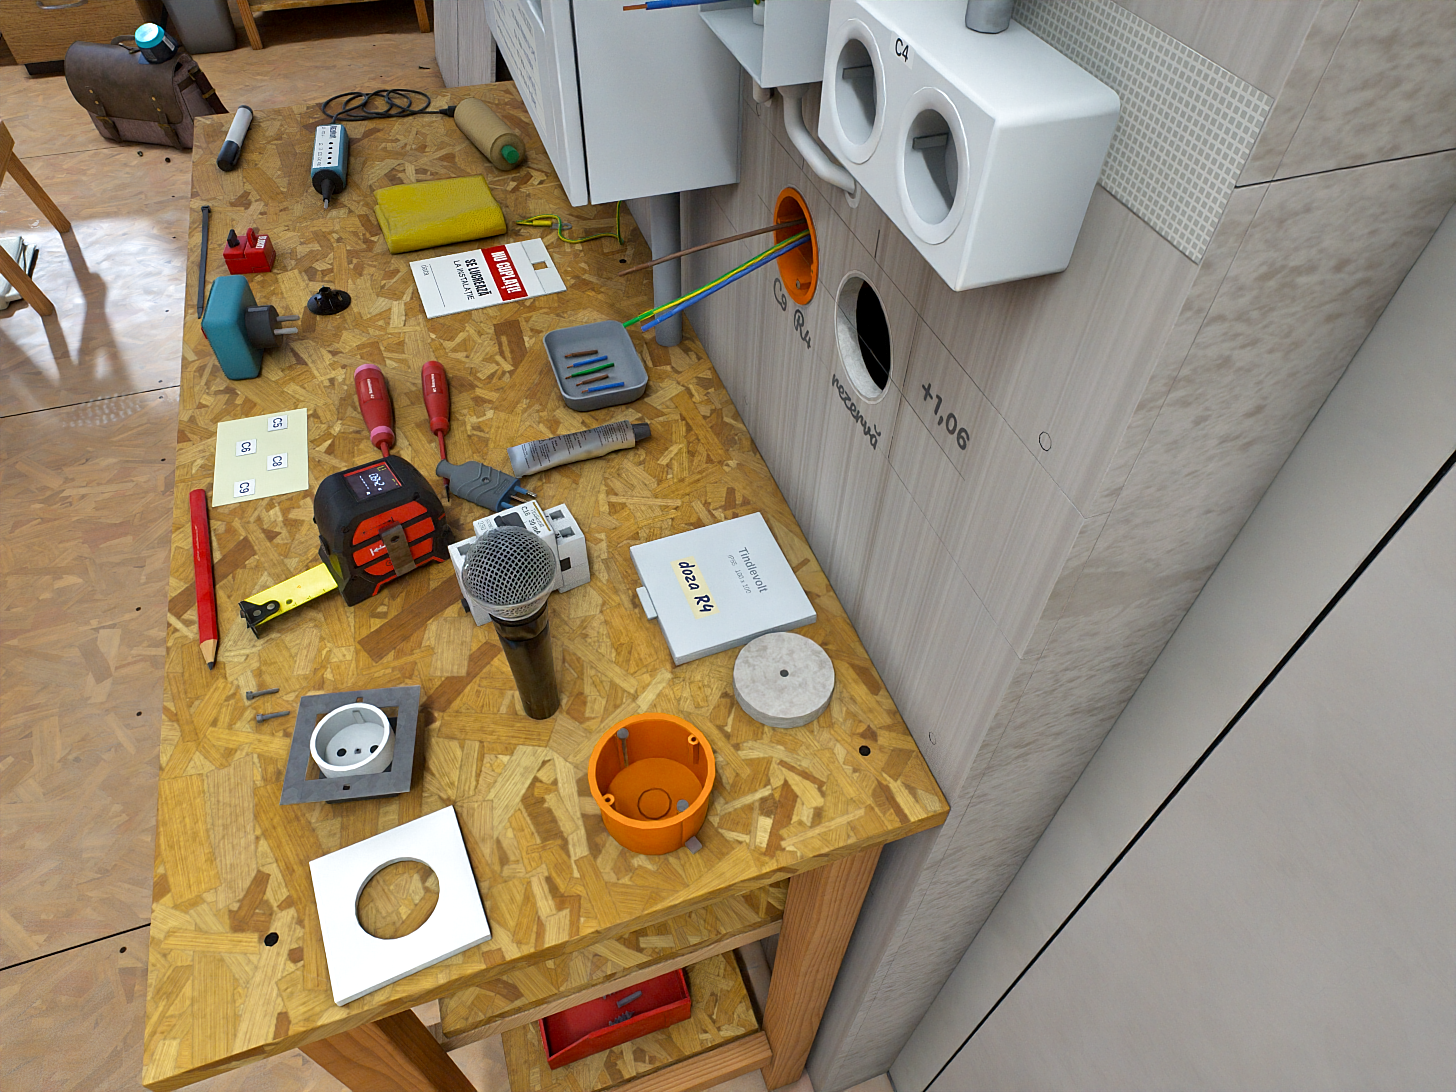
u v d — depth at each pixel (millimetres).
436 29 3208
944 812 566
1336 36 240
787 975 889
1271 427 370
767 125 590
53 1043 1220
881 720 605
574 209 1019
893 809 564
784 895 857
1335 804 413
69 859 1381
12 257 2377
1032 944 732
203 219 978
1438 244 315
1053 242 334
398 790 529
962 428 446
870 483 568
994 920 790
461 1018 781
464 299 898
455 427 780
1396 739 376
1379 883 401
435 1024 794
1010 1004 799
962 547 475
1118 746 560
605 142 610
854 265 518
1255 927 482
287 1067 1209
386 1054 628
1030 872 706
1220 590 449
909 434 502
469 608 649
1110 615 445
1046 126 297
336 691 608
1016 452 407
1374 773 390
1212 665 467
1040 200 318
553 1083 1046
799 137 498
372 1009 486
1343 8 234
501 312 889
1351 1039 437
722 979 1123
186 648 627
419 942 498
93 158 2772
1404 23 244
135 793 1453
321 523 619
